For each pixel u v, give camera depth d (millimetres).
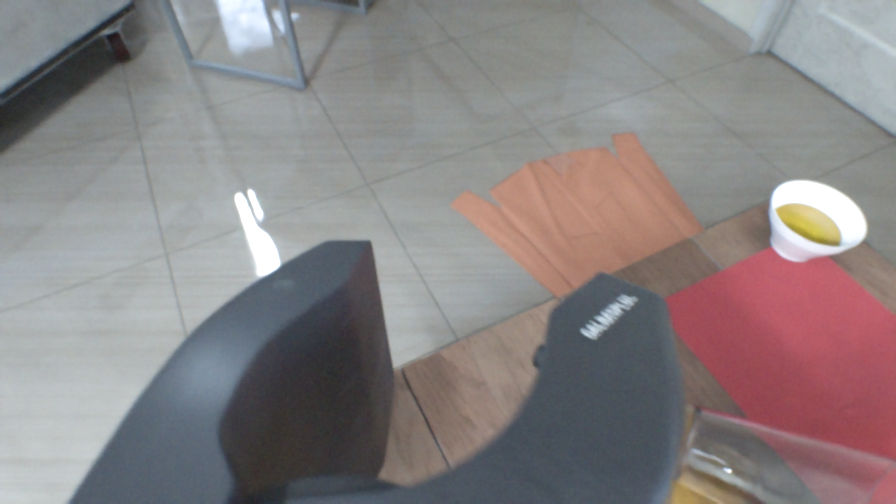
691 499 418
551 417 83
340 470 138
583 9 2311
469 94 1943
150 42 2136
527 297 1423
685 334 506
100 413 1222
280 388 106
